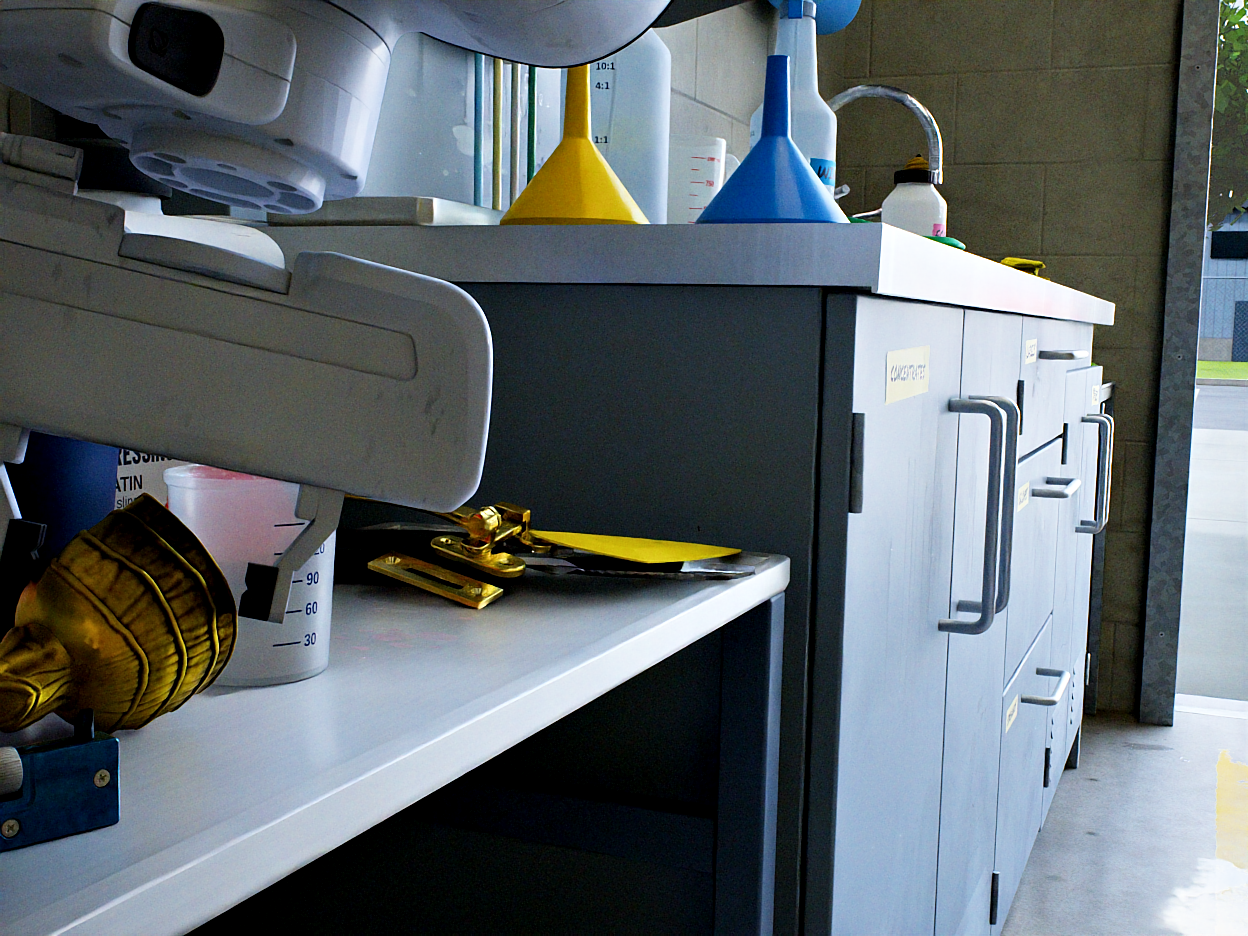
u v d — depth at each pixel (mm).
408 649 603
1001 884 1684
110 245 446
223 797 412
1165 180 3087
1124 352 3150
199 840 356
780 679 830
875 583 932
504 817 887
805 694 868
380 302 462
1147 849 2359
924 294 952
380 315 466
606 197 945
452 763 459
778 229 844
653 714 907
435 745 448
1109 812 2538
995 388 1386
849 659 876
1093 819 2500
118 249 446
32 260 442
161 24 402
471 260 925
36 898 338
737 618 812
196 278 452
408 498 470
